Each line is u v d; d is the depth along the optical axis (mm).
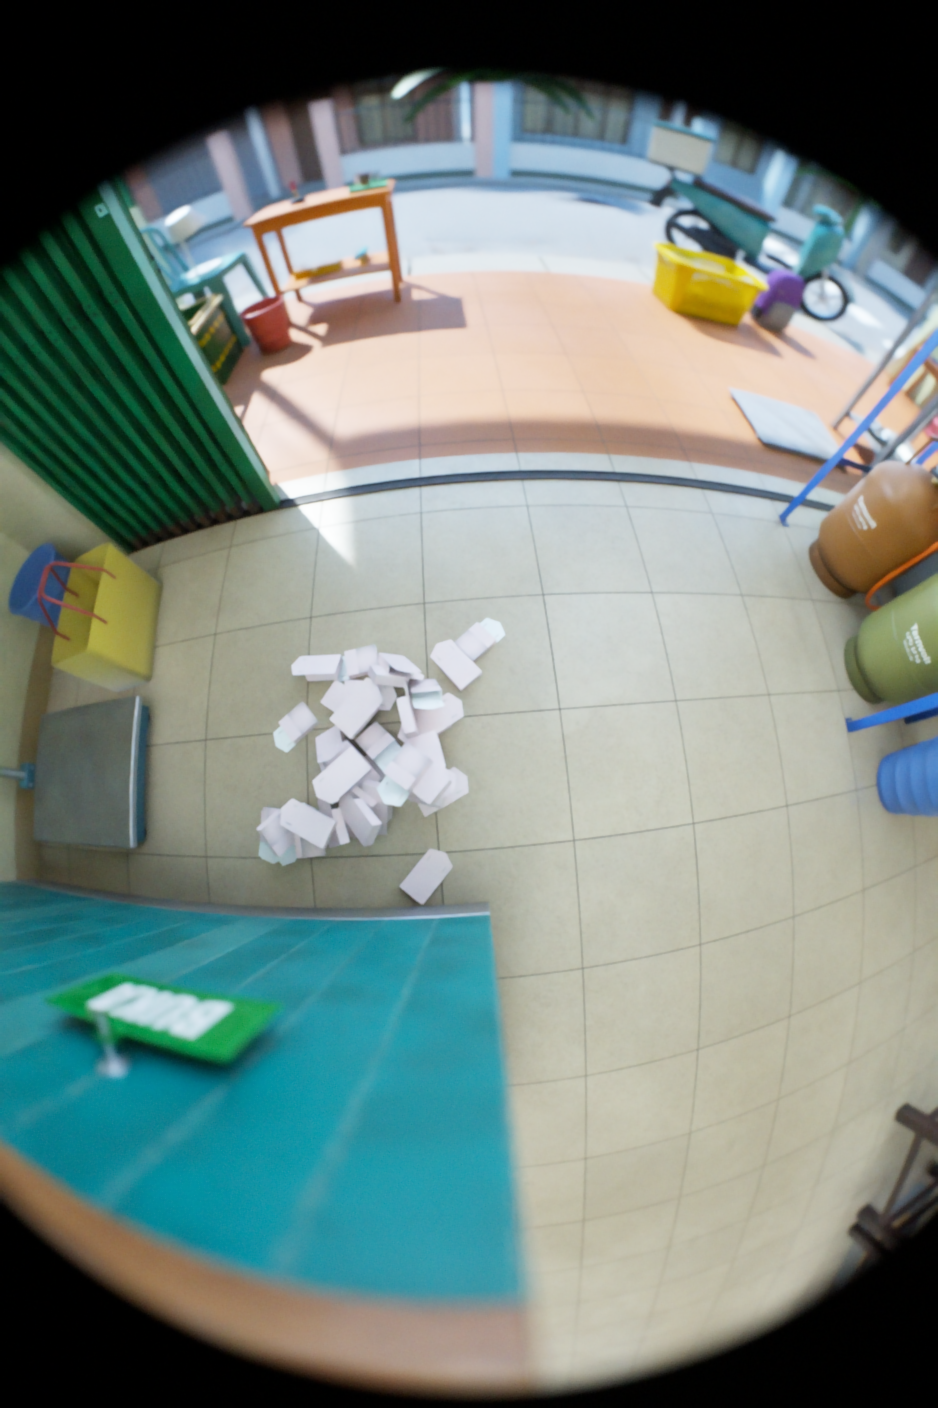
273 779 923
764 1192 628
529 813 902
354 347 1271
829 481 1121
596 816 898
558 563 1022
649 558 1026
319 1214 103
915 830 857
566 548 1032
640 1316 490
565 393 1174
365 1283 67
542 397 1167
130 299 353
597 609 995
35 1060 142
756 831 881
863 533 765
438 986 409
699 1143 705
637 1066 773
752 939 827
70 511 779
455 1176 136
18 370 337
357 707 862
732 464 1113
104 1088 149
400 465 1101
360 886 874
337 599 1011
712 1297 483
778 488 1097
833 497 1102
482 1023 316
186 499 936
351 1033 299
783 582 1017
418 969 466
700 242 1553
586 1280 580
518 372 1202
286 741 940
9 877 740
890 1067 690
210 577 1040
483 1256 84
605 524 1048
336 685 937
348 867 883
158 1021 225
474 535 1042
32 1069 131
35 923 448
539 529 1044
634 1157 709
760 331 1389
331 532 1055
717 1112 726
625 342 1270
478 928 644
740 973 811
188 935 560
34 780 840
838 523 846
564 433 1126
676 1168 689
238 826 901
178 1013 245
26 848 829
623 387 1189
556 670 965
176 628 1010
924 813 725
